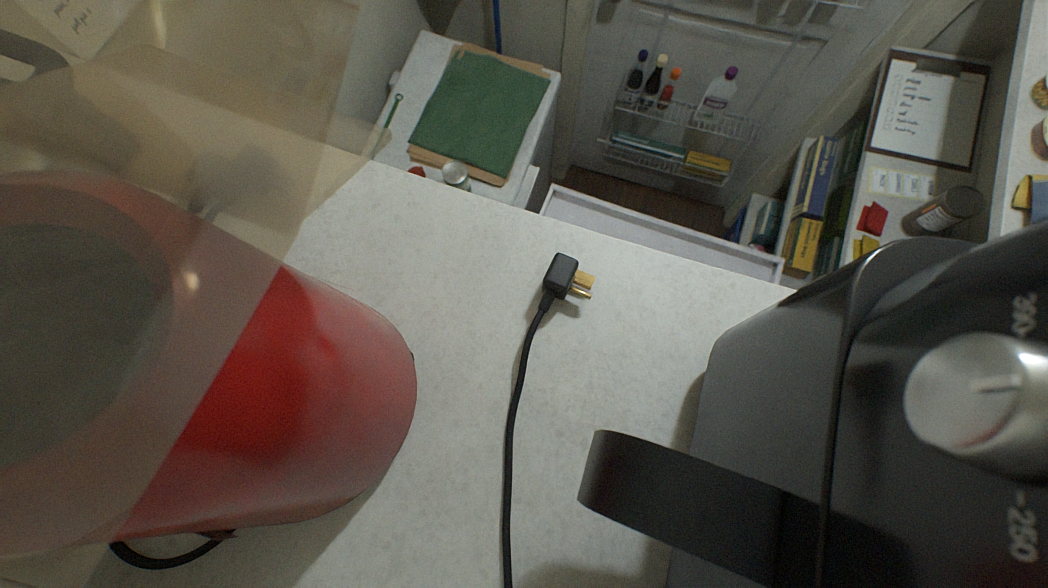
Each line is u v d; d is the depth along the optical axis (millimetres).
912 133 1238
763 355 246
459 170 1258
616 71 1784
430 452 332
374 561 312
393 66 1575
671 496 194
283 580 309
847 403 173
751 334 269
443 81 1458
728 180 2115
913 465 140
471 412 340
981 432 109
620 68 1766
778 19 1442
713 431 279
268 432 183
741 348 277
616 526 319
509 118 1421
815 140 1654
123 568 312
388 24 1483
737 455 240
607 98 1914
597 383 348
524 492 324
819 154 1549
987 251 155
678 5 1488
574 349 355
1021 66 869
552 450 333
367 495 324
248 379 164
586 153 2251
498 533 317
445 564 311
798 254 1460
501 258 378
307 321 202
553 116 1606
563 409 342
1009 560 111
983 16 1239
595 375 349
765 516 190
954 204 1061
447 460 330
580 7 1485
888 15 1362
